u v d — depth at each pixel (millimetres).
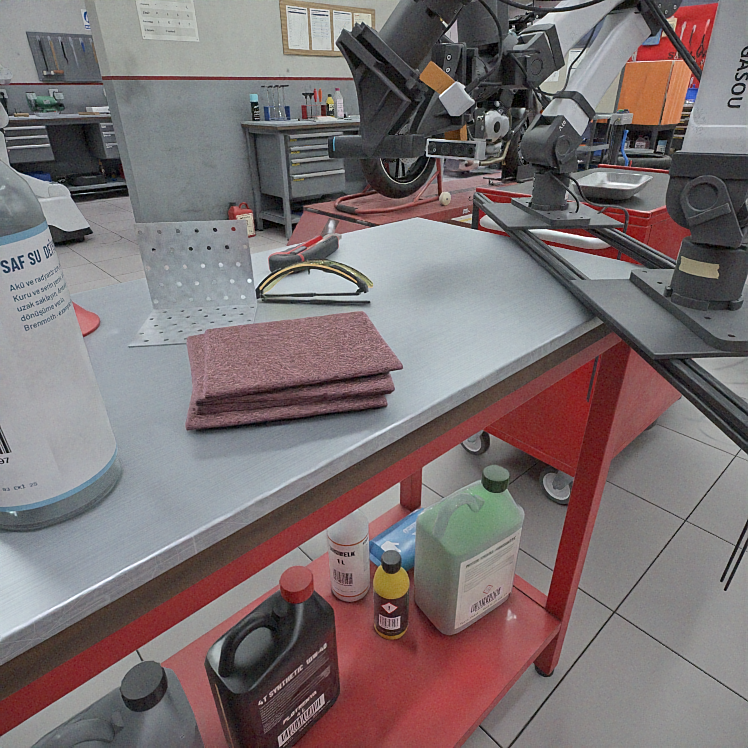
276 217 4462
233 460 363
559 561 976
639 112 6393
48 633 262
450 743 836
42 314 266
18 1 5535
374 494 440
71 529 307
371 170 2955
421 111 705
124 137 3773
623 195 1180
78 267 3798
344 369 398
